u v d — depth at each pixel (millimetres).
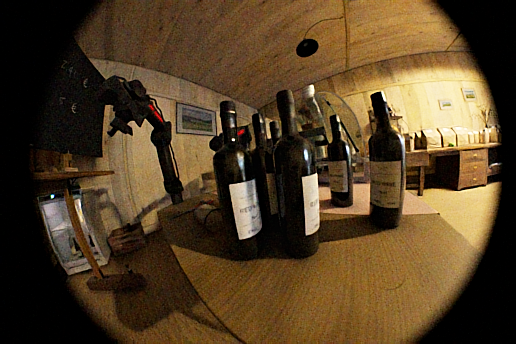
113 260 529
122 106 184
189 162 1833
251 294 106
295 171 151
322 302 82
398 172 148
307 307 80
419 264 65
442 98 882
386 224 163
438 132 927
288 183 157
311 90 646
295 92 2879
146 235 1111
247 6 775
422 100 1205
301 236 155
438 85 870
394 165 152
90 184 641
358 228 195
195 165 1922
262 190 237
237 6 756
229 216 164
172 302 391
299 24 1064
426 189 1119
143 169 1236
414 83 1229
